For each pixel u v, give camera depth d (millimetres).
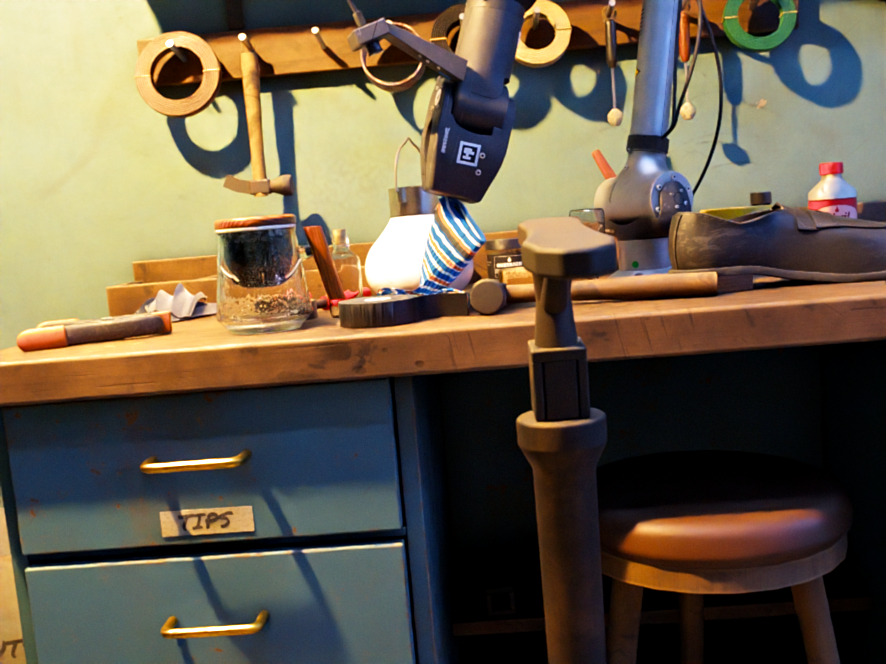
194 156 1455
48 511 968
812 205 1352
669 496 1026
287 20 1424
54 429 956
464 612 1356
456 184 1018
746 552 919
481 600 1392
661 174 1091
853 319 893
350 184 1452
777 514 942
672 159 1431
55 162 1463
